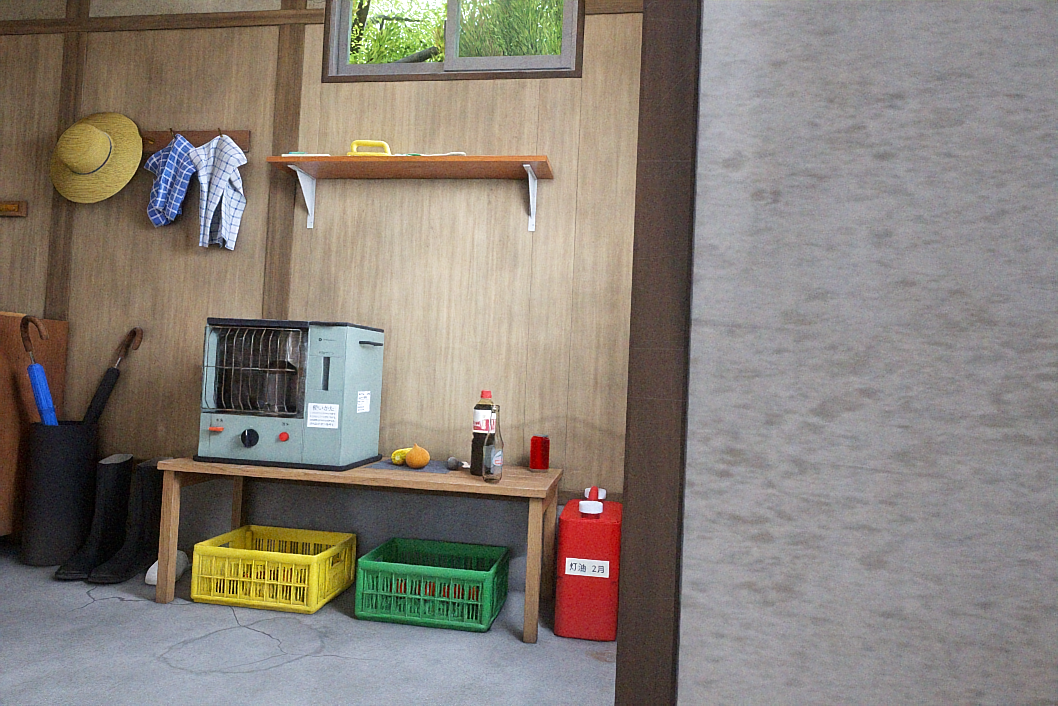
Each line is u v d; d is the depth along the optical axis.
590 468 2.400
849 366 0.298
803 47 0.307
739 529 0.302
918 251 0.296
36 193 2.789
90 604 2.101
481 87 2.520
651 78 0.312
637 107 2.429
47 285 2.757
